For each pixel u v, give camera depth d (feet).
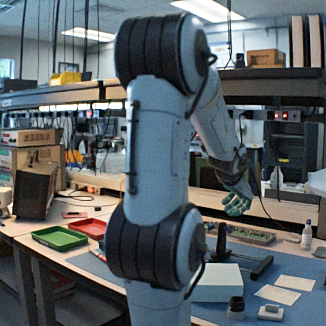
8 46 18.849
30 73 20.334
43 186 4.637
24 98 6.341
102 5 14.277
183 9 14.895
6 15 14.563
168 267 1.324
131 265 1.395
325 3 12.239
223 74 3.683
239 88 3.625
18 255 4.261
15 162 5.849
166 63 1.308
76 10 14.770
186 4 14.177
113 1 13.800
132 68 1.372
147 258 1.355
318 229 4.124
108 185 6.457
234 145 2.510
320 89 3.173
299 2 12.633
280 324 2.247
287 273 3.111
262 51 5.214
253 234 4.146
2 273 7.185
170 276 1.337
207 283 2.642
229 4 4.838
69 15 15.589
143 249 1.359
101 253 3.640
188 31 1.298
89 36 20.280
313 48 4.455
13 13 14.392
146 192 1.390
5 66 18.903
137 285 1.435
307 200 4.849
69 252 3.636
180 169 1.432
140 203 1.400
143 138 1.388
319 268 3.166
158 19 1.334
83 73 6.945
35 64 20.526
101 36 20.397
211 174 5.893
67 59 22.398
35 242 3.866
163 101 1.355
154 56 1.315
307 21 4.534
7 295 7.412
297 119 4.053
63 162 6.697
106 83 4.813
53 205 5.607
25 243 3.808
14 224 4.482
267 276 3.073
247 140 16.762
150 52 1.316
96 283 2.979
